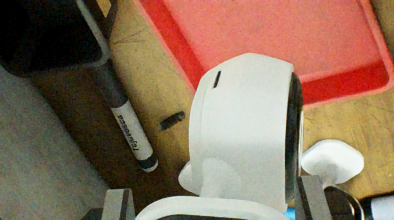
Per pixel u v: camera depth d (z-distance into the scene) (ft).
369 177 1.967
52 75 1.904
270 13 1.610
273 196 0.711
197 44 1.716
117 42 1.776
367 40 1.616
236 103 0.686
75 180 2.082
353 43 1.629
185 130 1.965
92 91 1.920
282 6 1.590
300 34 1.638
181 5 1.640
